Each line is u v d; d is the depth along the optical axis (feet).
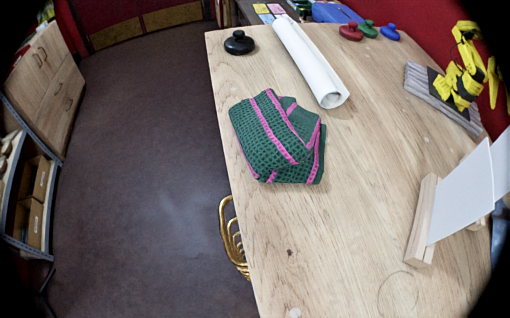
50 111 3.989
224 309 3.197
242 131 1.169
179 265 3.556
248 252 0.957
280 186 1.110
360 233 0.981
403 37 1.989
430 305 0.748
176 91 5.605
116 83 5.979
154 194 4.208
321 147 1.194
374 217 1.016
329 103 1.363
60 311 2.782
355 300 0.825
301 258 0.938
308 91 1.434
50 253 3.417
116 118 5.233
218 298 3.291
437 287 0.791
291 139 1.025
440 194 0.890
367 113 1.348
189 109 5.265
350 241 0.965
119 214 3.985
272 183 1.119
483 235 0.883
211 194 4.212
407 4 1.820
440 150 1.209
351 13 2.453
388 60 1.686
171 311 3.136
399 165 1.157
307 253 0.948
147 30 7.316
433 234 0.802
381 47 1.798
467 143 1.244
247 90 1.438
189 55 6.433
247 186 1.112
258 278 0.899
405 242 0.939
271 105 1.176
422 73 1.508
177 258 3.616
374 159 1.179
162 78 5.917
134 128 5.036
